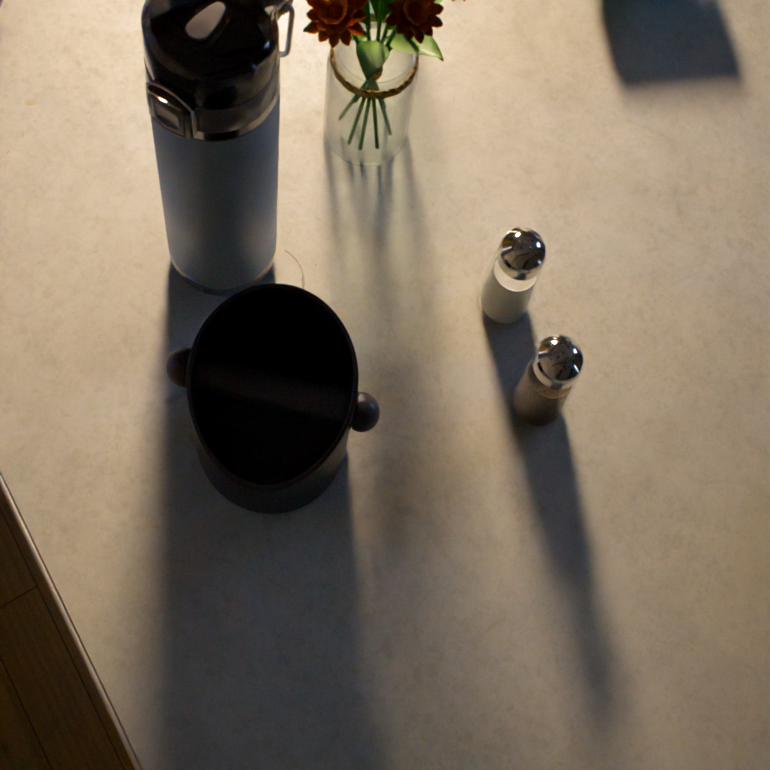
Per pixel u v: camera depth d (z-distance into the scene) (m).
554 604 0.831
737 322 0.919
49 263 0.882
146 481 0.834
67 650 1.513
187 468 0.840
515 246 0.824
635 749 0.803
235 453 0.840
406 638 0.814
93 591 0.805
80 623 0.797
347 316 0.890
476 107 0.963
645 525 0.857
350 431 0.860
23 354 0.857
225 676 0.794
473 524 0.845
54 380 0.852
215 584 0.814
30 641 1.513
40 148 0.914
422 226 0.922
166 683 0.789
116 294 0.879
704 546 0.856
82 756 1.472
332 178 0.928
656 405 0.889
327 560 0.827
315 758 0.782
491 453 0.864
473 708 0.802
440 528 0.842
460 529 0.843
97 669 0.788
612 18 1.005
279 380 0.771
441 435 0.865
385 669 0.805
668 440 0.881
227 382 0.769
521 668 0.814
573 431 0.876
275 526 0.831
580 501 0.858
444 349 0.889
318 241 0.909
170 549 0.819
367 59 0.809
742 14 1.019
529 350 0.895
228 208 0.767
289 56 0.963
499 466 0.862
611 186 0.949
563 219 0.935
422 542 0.837
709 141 0.972
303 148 0.935
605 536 0.851
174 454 0.842
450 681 0.807
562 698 0.810
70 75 0.938
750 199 0.957
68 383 0.853
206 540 0.824
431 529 0.841
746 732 0.814
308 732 0.787
